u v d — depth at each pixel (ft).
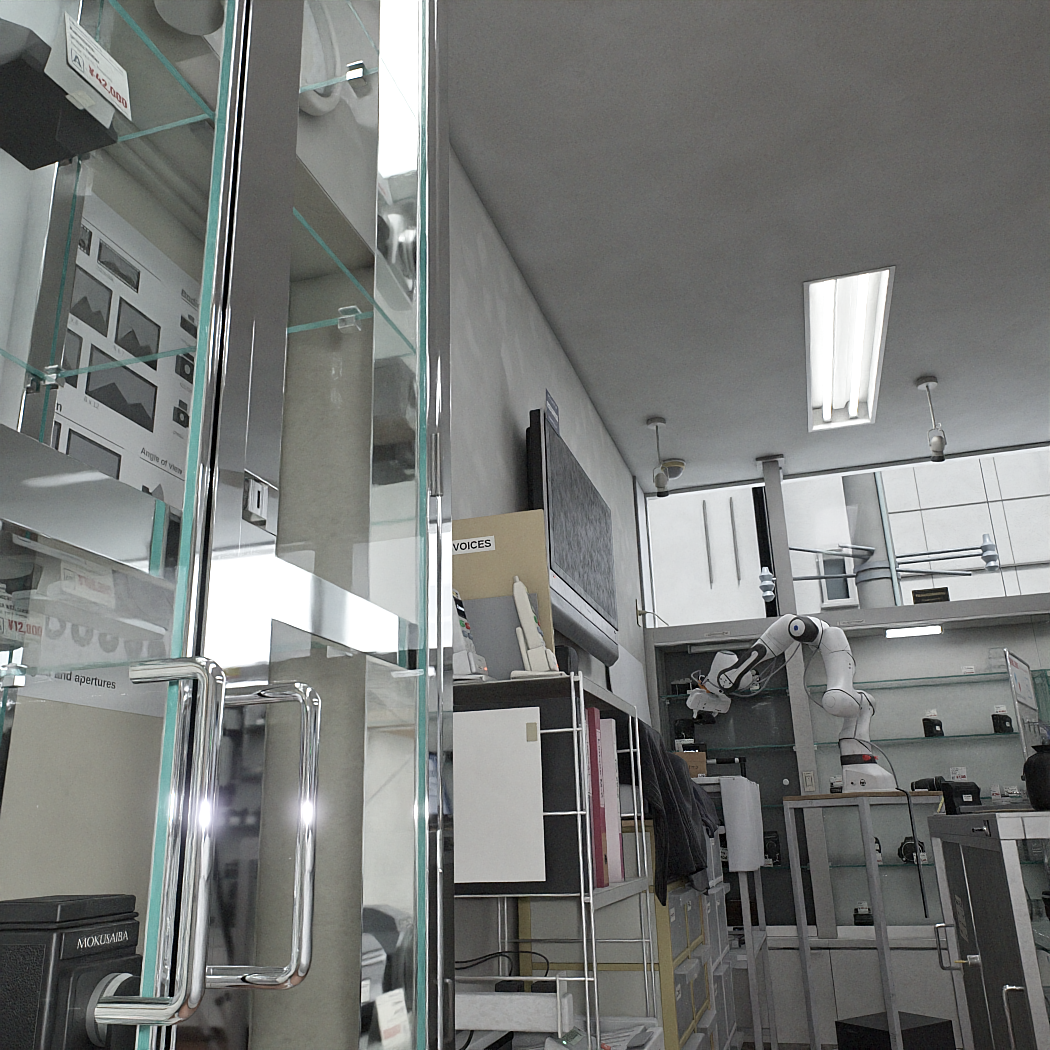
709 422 13.361
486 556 5.770
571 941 6.244
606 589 10.309
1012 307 10.591
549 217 8.774
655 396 12.498
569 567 8.708
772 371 11.911
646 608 14.869
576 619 8.810
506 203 8.559
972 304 10.502
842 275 9.847
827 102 7.480
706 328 10.827
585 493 9.826
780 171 8.255
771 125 7.707
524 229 8.937
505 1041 5.806
